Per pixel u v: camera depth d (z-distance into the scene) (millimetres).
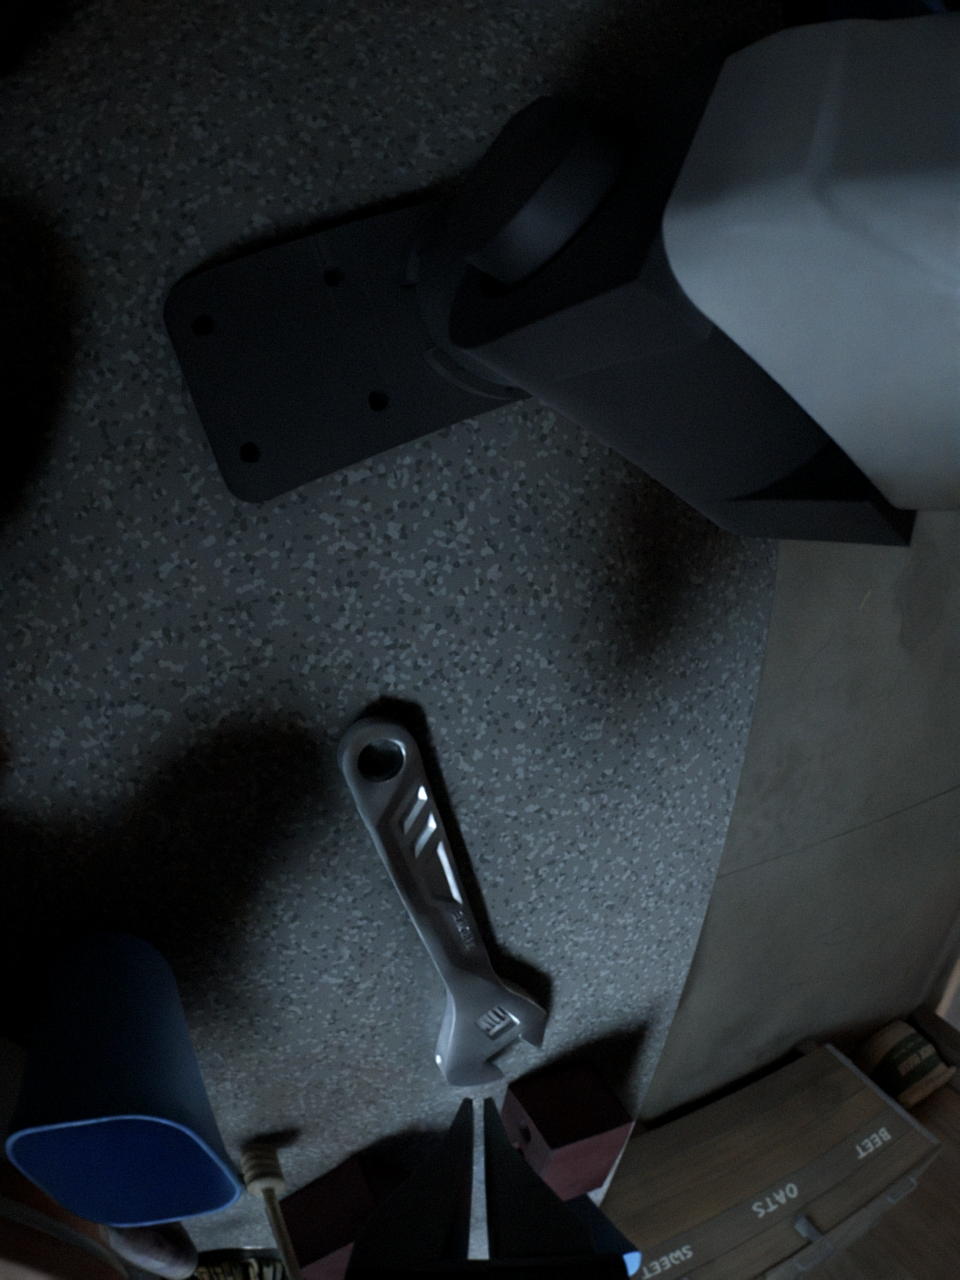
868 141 53
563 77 201
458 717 260
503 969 308
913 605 1774
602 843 306
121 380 186
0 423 175
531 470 243
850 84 56
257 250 189
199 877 240
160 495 201
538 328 93
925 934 2544
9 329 167
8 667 196
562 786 287
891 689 1834
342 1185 302
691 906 344
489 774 273
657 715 296
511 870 291
